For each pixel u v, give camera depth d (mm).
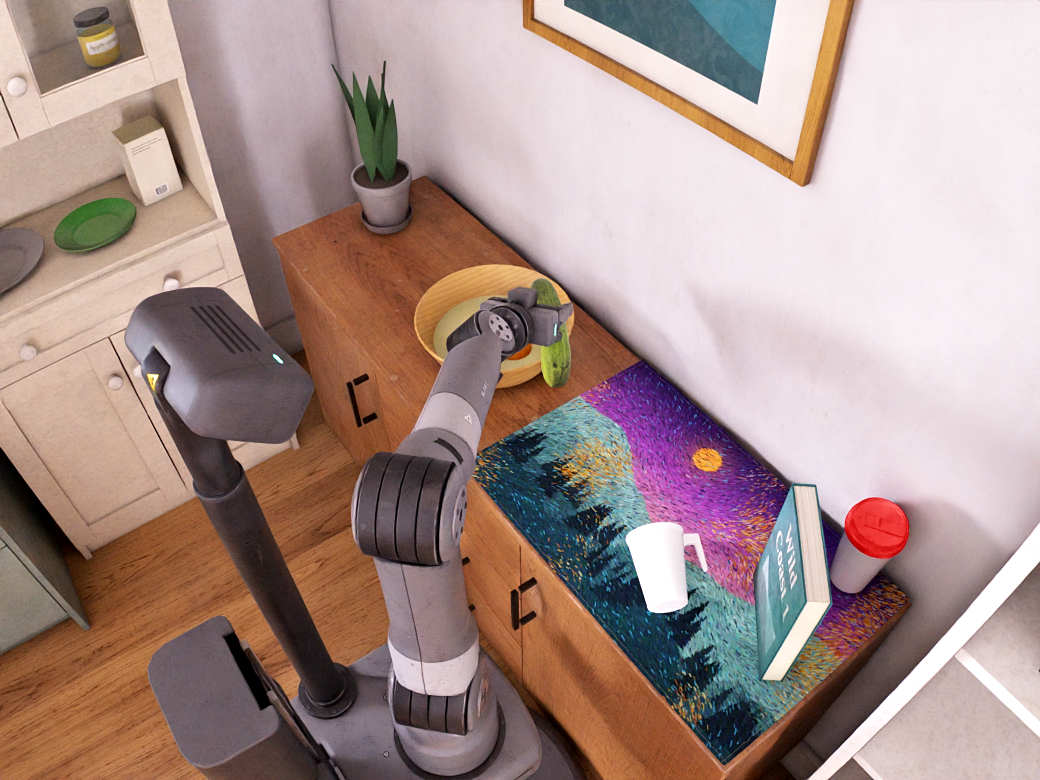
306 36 1987
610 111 1255
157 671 713
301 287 1733
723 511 1256
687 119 1120
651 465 1318
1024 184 743
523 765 1100
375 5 1752
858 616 1127
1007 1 665
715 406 1386
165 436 1997
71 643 1935
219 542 2150
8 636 1794
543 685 1554
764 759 1265
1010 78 702
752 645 1104
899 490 1095
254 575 855
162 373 632
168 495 2126
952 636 662
